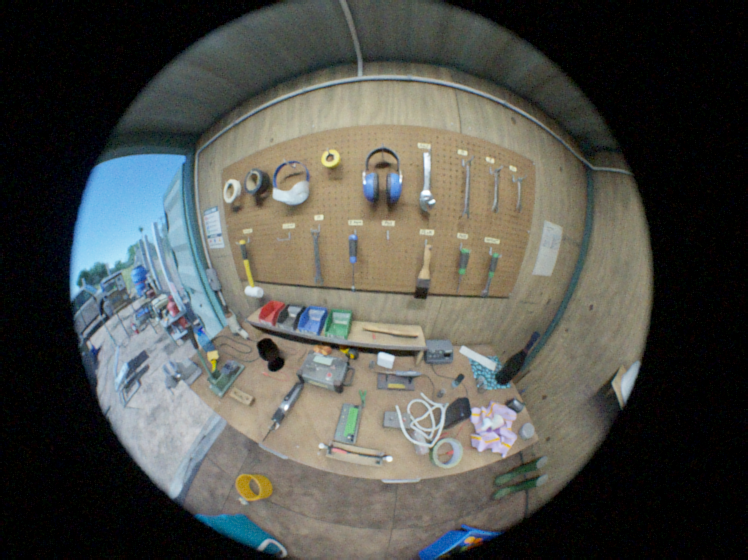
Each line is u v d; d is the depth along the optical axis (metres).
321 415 0.419
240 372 0.522
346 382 0.565
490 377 0.489
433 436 0.322
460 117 0.297
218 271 0.787
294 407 0.434
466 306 0.619
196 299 1.189
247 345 0.695
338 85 0.296
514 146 0.281
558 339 0.472
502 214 0.409
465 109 0.272
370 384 0.557
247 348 0.680
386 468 0.240
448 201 0.441
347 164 0.440
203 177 0.511
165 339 1.212
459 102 0.262
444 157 0.376
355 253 0.513
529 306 0.552
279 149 0.429
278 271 0.672
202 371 0.453
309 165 0.454
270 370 0.576
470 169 0.373
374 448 0.309
